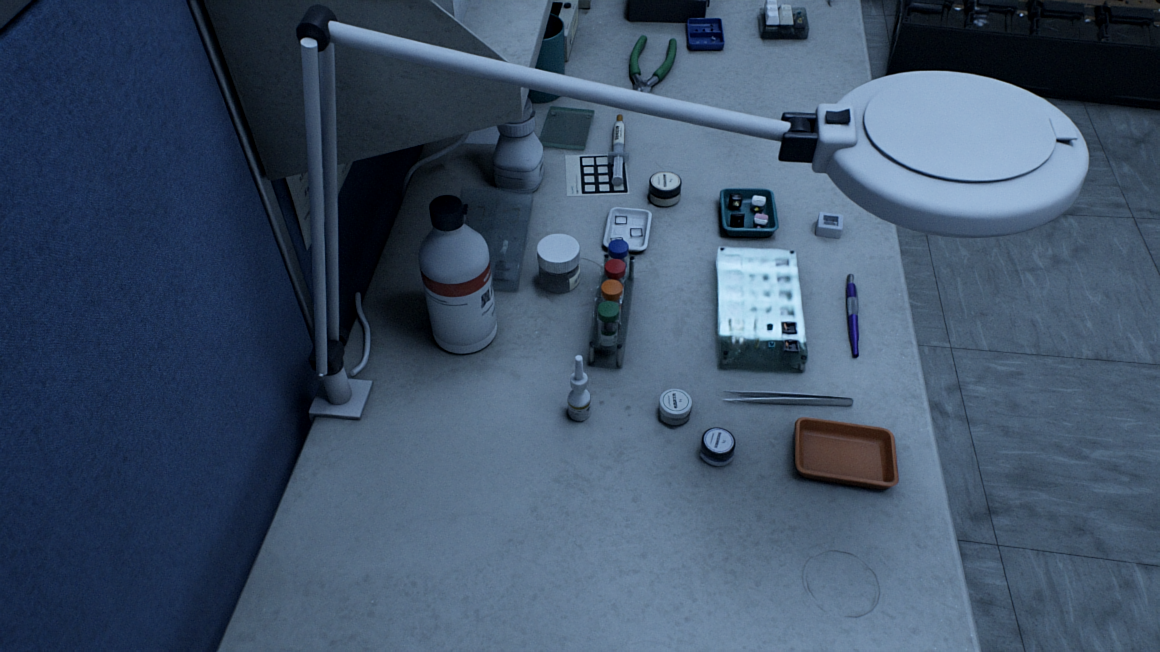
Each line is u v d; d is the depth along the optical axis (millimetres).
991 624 1471
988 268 2020
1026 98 577
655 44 1278
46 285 511
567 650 684
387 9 625
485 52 638
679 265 970
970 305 1945
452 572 728
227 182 697
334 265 732
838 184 552
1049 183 522
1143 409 1757
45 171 503
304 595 718
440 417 834
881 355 880
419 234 1010
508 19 734
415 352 889
